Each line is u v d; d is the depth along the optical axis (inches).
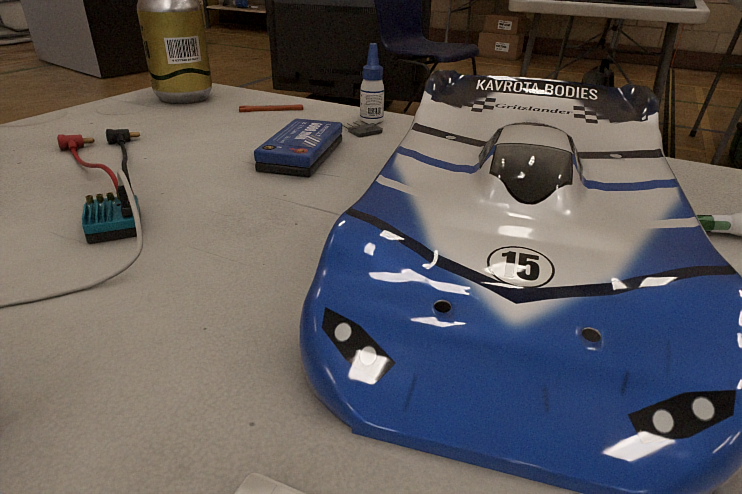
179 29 20.91
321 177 15.76
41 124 19.71
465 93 16.57
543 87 16.51
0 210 13.38
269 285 10.69
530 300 7.95
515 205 9.93
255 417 7.69
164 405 7.85
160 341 9.11
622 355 7.16
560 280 8.25
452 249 8.93
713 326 7.33
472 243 9.08
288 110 22.13
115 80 150.04
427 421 7.22
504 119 14.80
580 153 12.61
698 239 9.03
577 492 6.73
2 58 174.26
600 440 6.76
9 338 9.10
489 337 7.52
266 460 7.05
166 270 11.10
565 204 9.83
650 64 188.14
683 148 107.79
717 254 8.53
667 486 6.48
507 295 8.04
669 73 174.47
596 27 191.57
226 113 21.53
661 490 6.48
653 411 6.78
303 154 15.42
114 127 19.58
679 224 9.53
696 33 178.42
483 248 8.95
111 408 7.78
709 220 12.85
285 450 7.20
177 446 7.22
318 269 8.69
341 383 7.60
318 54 125.23
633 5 71.92
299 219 13.31
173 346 9.01
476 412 7.14
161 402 7.90
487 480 6.86
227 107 22.33
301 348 8.09
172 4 20.46
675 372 6.94
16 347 8.90
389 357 7.61
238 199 14.27
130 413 7.71
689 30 179.08
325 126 17.84
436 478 6.87
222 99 23.47
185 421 7.60
